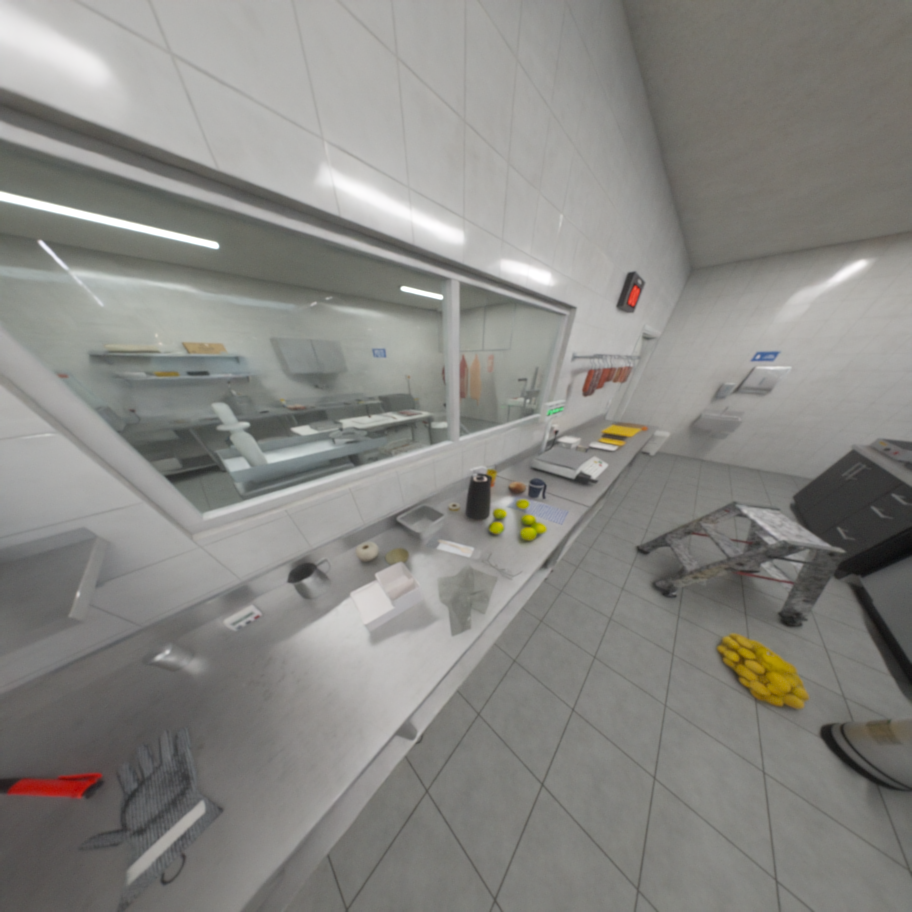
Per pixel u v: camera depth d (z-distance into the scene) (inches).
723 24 30.81
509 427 60.03
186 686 21.68
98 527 18.37
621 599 60.61
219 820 15.32
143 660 20.93
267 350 138.63
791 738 38.21
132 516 19.39
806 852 29.36
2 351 13.67
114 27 11.48
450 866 28.64
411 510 41.65
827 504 79.94
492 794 33.39
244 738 18.66
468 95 22.40
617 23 29.66
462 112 22.66
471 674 46.21
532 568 33.87
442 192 24.53
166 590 23.32
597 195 41.62
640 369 137.38
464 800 32.95
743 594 61.83
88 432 16.91
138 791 16.26
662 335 130.78
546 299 47.05
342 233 21.58
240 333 127.97
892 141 47.44
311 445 44.33
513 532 41.01
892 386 95.76
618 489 112.53
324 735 18.79
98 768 17.31
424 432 204.87
